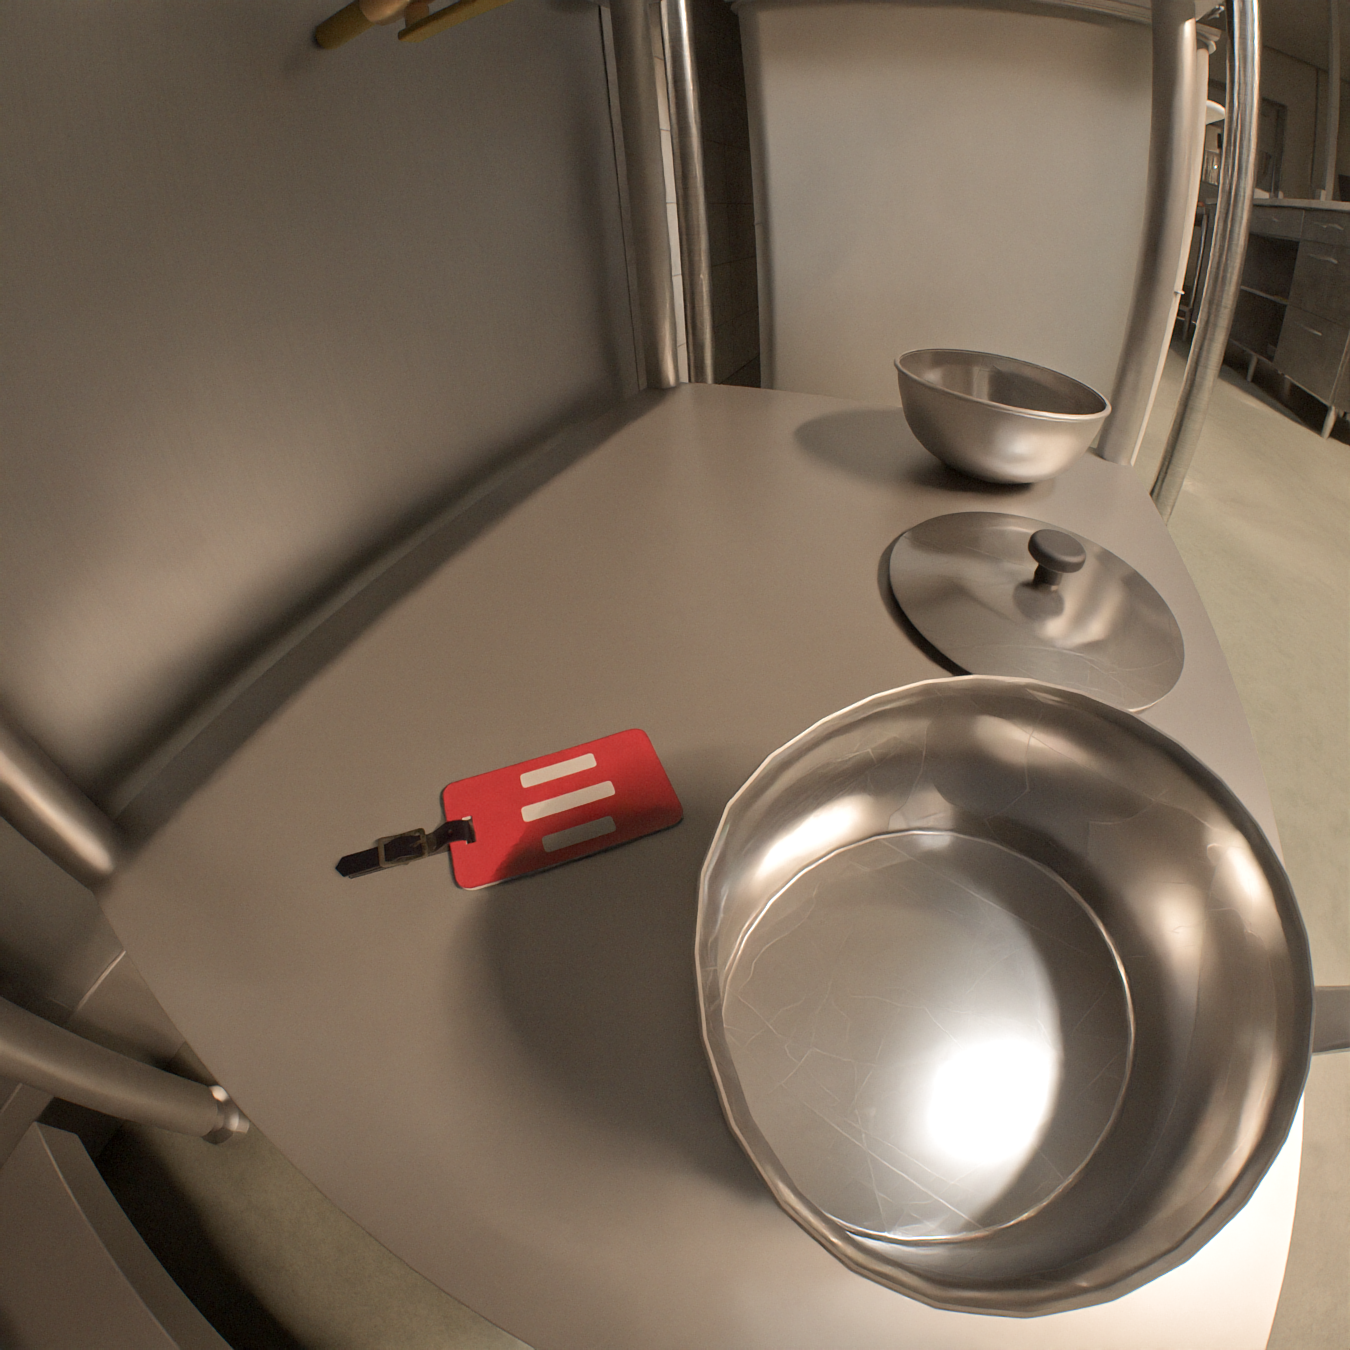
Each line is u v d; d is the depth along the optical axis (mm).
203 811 218
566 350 529
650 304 554
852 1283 83
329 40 199
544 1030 151
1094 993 130
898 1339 66
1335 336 906
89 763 219
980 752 158
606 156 481
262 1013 149
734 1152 118
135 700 244
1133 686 219
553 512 403
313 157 241
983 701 144
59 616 196
